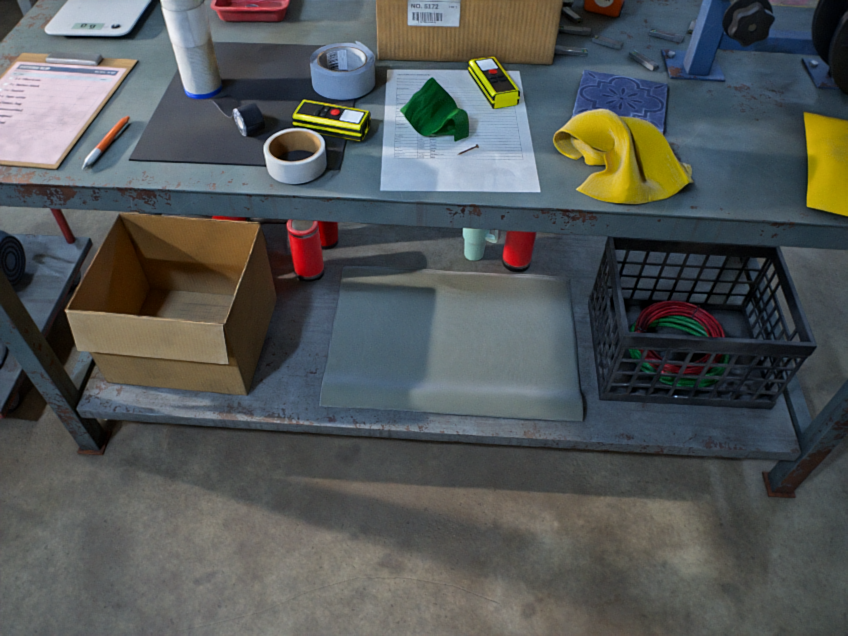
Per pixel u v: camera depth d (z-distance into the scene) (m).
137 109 1.158
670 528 1.596
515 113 1.160
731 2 1.068
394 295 1.784
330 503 1.627
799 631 1.447
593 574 1.526
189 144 1.091
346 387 1.577
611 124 1.029
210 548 1.553
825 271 2.134
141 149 1.082
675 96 1.203
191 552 1.546
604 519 1.609
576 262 1.877
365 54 1.184
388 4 1.181
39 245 1.974
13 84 1.199
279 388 1.605
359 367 1.637
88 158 1.053
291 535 1.576
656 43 1.320
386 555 1.549
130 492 1.636
